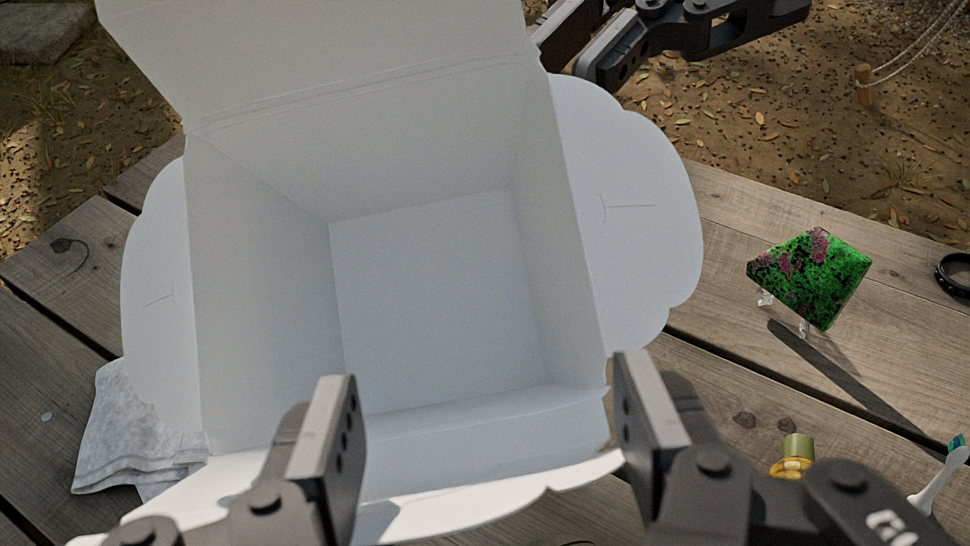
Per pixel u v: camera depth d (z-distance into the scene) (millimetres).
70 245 800
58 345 707
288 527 112
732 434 586
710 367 628
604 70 288
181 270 266
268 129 287
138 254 283
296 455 131
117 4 220
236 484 212
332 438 135
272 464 136
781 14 305
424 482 174
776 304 666
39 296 753
